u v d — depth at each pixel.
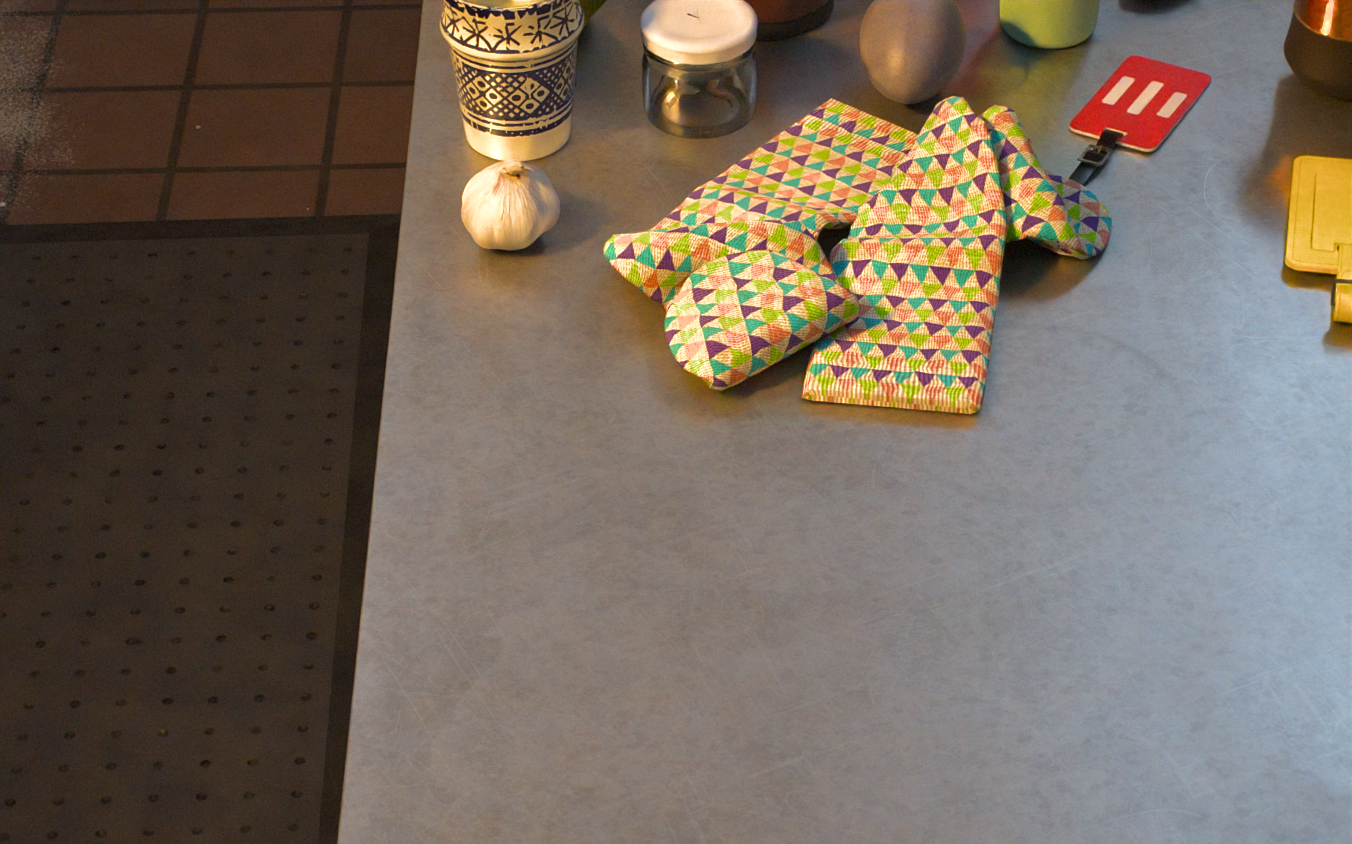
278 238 3.315
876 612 1.503
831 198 1.754
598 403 1.630
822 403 1.627
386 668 1.478
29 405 3.103
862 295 1.684
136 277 3.265
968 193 1.718
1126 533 1.544
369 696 1.464
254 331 3.190
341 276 3.261
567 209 1.765
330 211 3.371
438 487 1.580
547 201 1.722
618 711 1.454
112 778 2.704
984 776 1.418
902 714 1.449
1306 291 1.695
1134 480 1.575
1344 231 1.725
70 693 2.786
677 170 1.793
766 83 1.861
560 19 1.753
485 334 1.677
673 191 1.777
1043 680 1.465
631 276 1.671
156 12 3.689
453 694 1.464
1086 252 1.707
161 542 2.941
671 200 1.770
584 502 1.569
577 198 1.773
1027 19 1.871
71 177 3.428
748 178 1.771
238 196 3.395
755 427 1.613
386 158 3.447
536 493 1.575
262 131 3.492
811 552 1.537
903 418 1.616
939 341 1.651
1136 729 1.439
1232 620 1.495
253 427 3.071
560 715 1.452
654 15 1.805
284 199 3.390
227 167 3.438
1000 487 1.573
